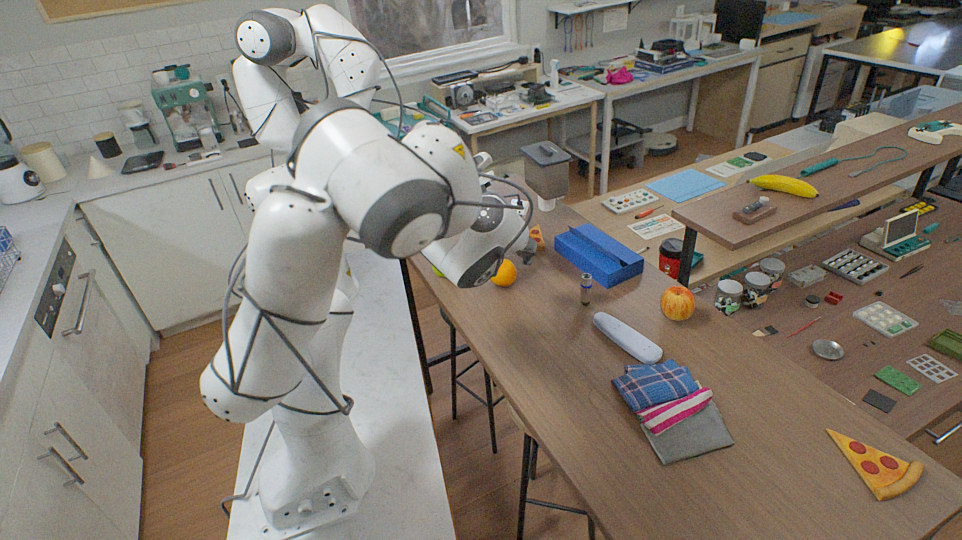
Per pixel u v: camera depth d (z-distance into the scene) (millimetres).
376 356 1220
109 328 2243
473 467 2028
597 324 1271
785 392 1070
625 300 1353
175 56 2715
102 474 1722
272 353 673
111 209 2377
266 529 892
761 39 3883
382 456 995
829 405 1035
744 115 3939
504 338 1279
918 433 1163
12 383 1418
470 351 2551
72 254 2120
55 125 2632
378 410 1088
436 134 644
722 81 4114
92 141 2734
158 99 2461
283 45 1033
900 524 839
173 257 2603
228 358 640
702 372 1133
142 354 2506
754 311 1504
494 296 1417
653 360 1151
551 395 1120
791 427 1002
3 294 1676
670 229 1859
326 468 868
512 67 3388
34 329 1626
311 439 825
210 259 2691
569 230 1563
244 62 1106
